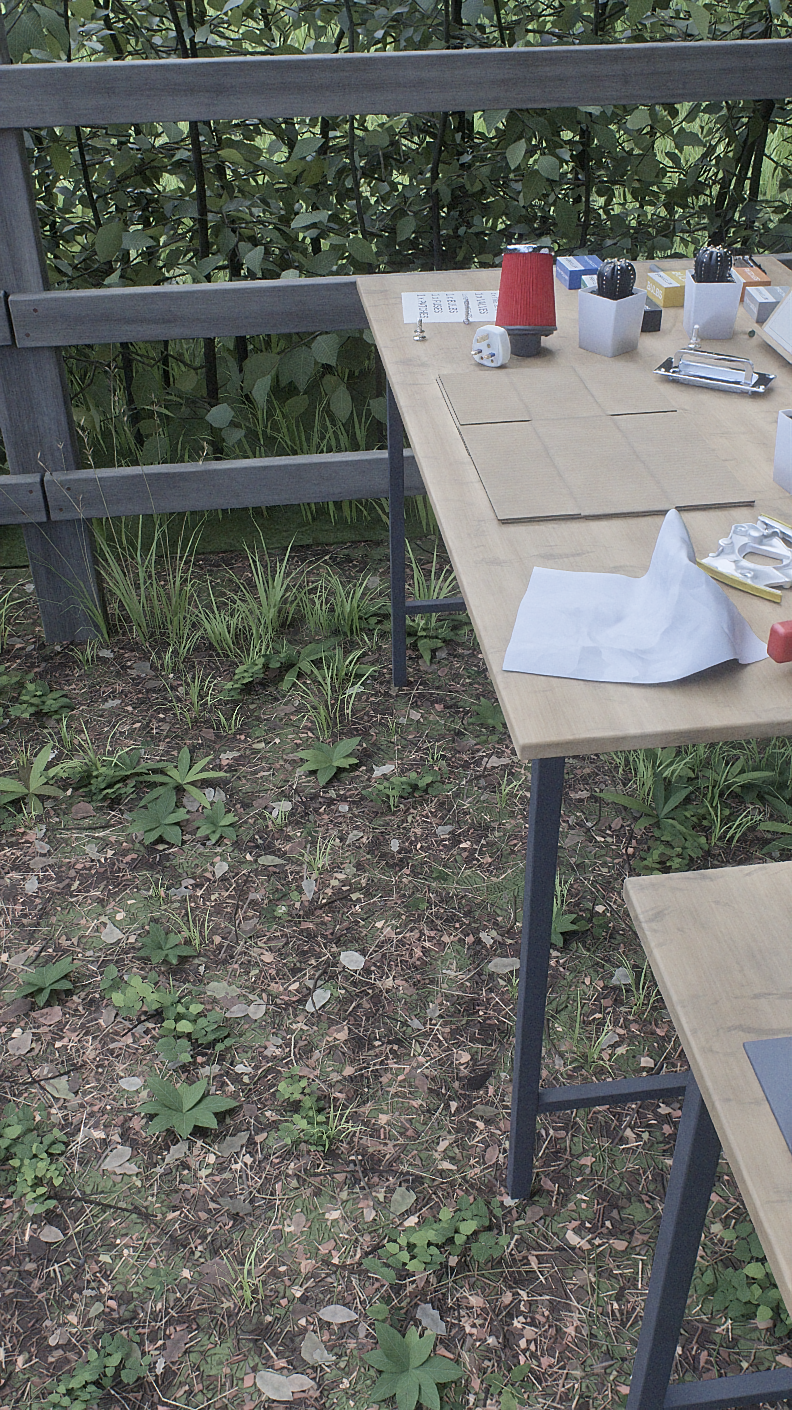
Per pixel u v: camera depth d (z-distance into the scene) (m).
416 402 1.600
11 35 2.155
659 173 2.666
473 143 3.599
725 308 1.755
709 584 1.076
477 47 2.444
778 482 1.385
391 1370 1.334
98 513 2.371
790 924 0.832
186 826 2.080
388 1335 1.350
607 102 2.069
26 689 2.360
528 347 1.724
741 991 0.785
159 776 2.170
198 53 3.160
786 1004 0.776
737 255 2.066
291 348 2.691
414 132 2.998
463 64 2.006
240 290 2.166
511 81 2.031
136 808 2.099
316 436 3.079
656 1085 1.425
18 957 1.842
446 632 2.527
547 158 2.414
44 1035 1.722
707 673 1.080
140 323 2.175
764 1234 0.655
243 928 1.884
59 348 2.267
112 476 2.332
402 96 2.022
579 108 2.453
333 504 2.943
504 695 1.057
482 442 1.475
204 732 2.297
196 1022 1.727
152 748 2.259
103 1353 1.356
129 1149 1.570
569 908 1.911
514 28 2.858
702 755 2.190
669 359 1.678
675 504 1.334
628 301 1.691
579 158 3.522
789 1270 0.633
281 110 2.010
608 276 1.683
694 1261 0.988
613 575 1.210
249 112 2.005
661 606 1.131
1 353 2.210
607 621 1.143
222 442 2.686
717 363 1.702
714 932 0.827
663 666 1.073
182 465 2.362
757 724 1.022
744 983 0.790
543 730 1.015
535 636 1.128
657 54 2.037
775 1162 0.684
